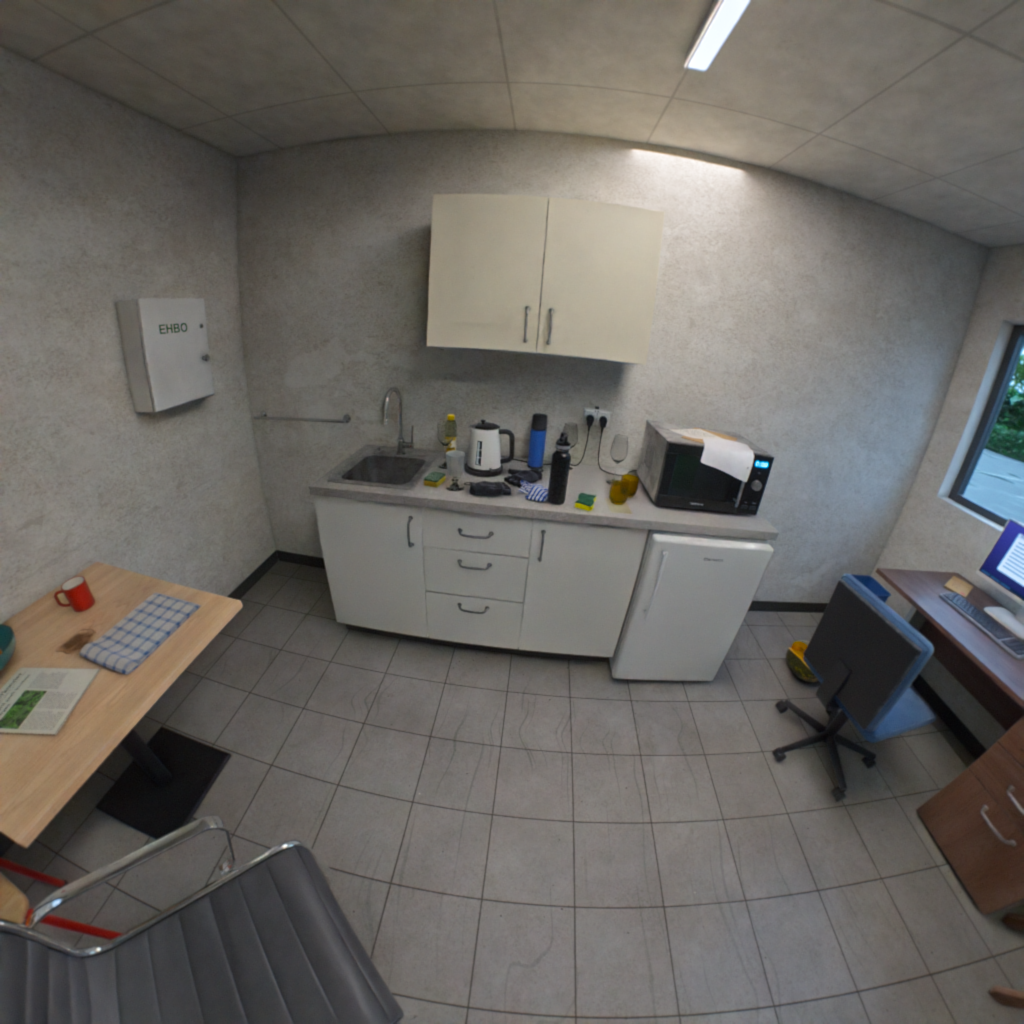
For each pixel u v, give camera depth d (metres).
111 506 1.208
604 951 0.788
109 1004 0.328
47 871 0.675
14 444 0.809
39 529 0.912
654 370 1.798
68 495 1.017
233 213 1.561
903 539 1.904
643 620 1.619
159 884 0.764
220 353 1.732
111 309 1.075
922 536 1.759
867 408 1.724
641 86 0.961
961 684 1.263
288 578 2.343
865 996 0.579
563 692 1.752
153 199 1.109
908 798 1.090
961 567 1.474
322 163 1.478
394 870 0.979
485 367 1.869
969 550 1.438
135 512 1.332
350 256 1.676
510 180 1.487
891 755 1.287
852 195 1.301
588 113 1.185
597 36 0.756
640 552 1.560
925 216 1.226
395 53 0.857
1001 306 1.235
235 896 0.549
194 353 1.417
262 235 1.636
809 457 1.882
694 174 1.389
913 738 1.345
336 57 0.848
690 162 1.368
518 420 1.967
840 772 1.186
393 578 1.726
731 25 0.582
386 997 0.463
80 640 0.802
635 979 0.715
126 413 1.236
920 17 0.430
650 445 1.715
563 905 0.915
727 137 1.164
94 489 1.125
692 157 1.356
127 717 0.652
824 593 2.243
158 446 1.428
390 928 0.817
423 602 1.768
